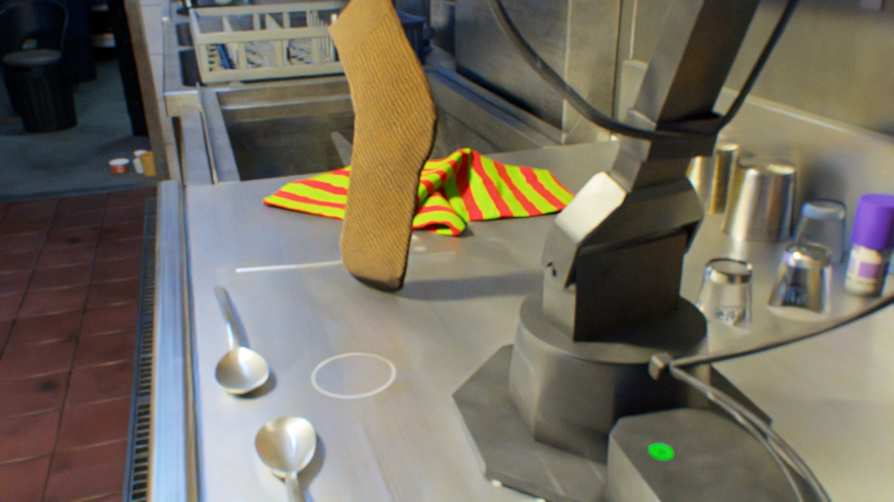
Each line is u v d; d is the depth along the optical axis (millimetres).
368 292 787
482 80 1608
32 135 4787
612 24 1238
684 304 562
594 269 505
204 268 852
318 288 799
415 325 722
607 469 483
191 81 2228
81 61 6154
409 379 640
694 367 512
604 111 1292
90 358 2388
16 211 3586
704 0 399
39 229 3372
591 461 523
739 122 969
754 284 778
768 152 928
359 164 742
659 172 476
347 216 767
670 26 421
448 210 925
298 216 988
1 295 2807
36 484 1875
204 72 1747
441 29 2051
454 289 787
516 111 1396
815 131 856
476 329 712
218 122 1436
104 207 3602
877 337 681
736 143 942
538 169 1130
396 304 761
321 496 517
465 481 526
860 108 825
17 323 2608
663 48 428
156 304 750
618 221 480
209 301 780
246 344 700
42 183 3941
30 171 4127
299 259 866
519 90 1433
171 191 1045
